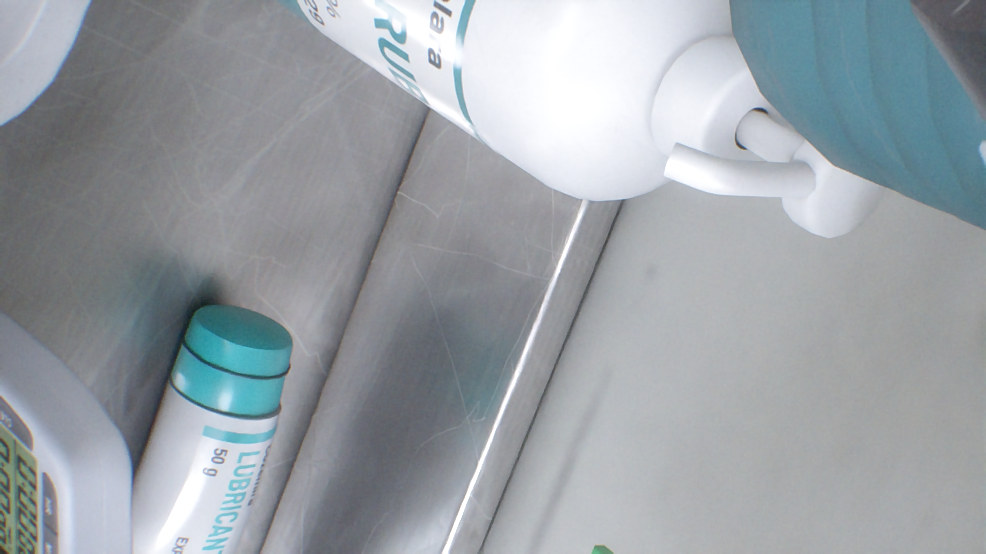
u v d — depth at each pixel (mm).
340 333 745
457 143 716
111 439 593
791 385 652
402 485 723
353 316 741
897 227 632
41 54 578
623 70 560
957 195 66
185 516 700
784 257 655
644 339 686
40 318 672
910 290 628
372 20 599
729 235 668
